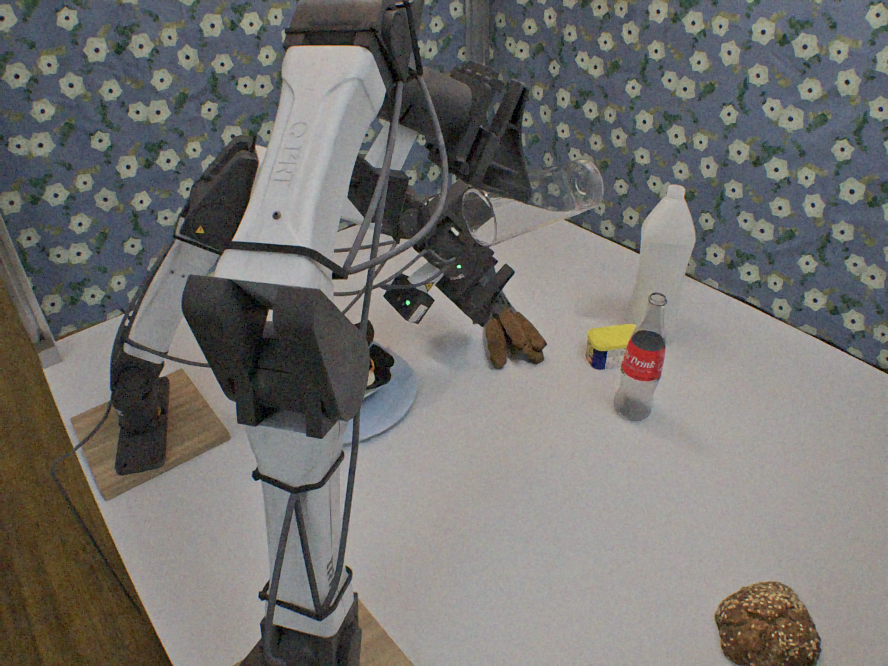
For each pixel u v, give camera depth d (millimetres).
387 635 658
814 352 1057
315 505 458
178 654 654
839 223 978
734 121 1058
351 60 414
